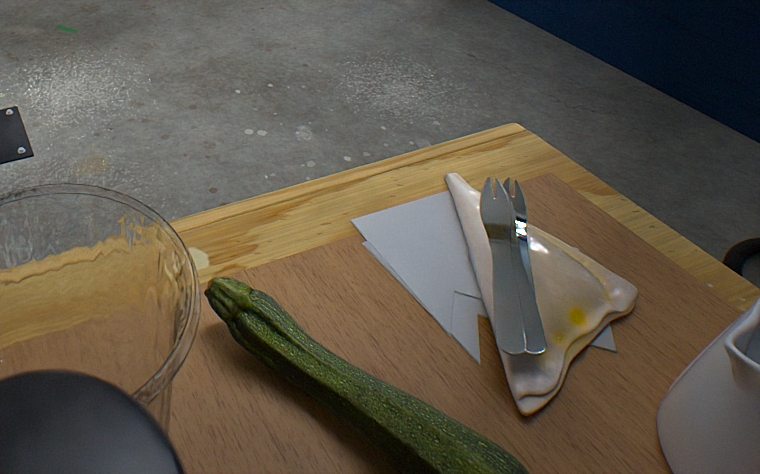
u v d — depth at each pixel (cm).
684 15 193.5
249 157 184.5
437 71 218.9
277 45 237.6
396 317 39.3
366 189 49.3
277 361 35.2
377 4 262.7
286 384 35.9
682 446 30.9
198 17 258.7
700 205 162.4
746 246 147.1
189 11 263.5
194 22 255.2
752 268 145.5
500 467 28.4
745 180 169.4
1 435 11.3
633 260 42.3
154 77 222.1
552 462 32.0
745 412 28.0
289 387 35.8
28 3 275.3
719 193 165.7
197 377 36.5
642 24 205.6
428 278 41.5
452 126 193.2
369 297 40.6
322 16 255.6
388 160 52.1
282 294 41.1
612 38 215.8
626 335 37.7
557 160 51.3
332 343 38.0
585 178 49.5
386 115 199.0
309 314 39.7
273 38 242.1
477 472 28.4
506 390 35.2
